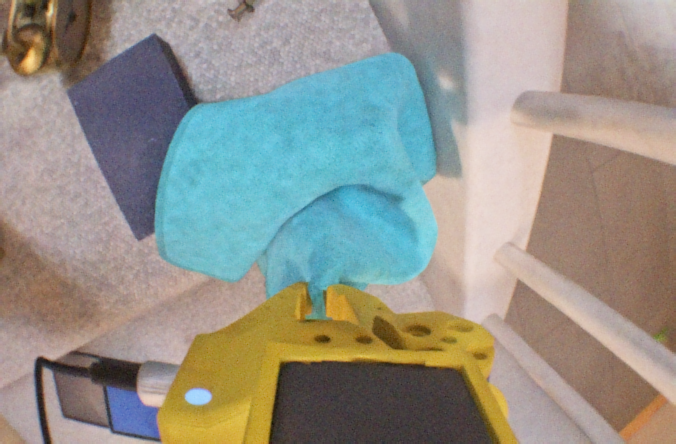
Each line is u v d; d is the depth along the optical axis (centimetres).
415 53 20.6
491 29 14.8
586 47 83.9
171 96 18.1
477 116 18.6
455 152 22.5
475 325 9.3
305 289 15.4
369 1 22.4
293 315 13.0
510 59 16.4
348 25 22.3
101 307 24.0
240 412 7.0
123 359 44.8
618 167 93.8
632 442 128.9
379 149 16.5
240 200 18.1
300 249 18.0
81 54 18.8
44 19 14.2
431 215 19.8
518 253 27.9
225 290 44.7
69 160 21.4
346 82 18.2
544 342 103.1
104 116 17.8
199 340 9.8
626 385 119.5
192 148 17.6
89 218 22.5
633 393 122.7
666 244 105.4
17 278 22.3
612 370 114.3
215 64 21.7
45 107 20.2
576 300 21.3
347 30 22.4
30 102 19.9
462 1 14.0
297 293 14.8
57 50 15.6
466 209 25.2
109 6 19.5
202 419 7.2
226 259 22.4
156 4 20.1
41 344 23.9
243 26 21.4
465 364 5.9
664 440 116.2
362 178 17.0
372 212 21.3
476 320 40.7
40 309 23.2
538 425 35.6
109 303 24.0
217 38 21.3
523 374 42.6
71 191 21.9
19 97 19.6
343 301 15.0
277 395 5.1
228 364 8.7
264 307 13.4
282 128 16.9
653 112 10.4
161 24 20.5
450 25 15.7
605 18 82.7
